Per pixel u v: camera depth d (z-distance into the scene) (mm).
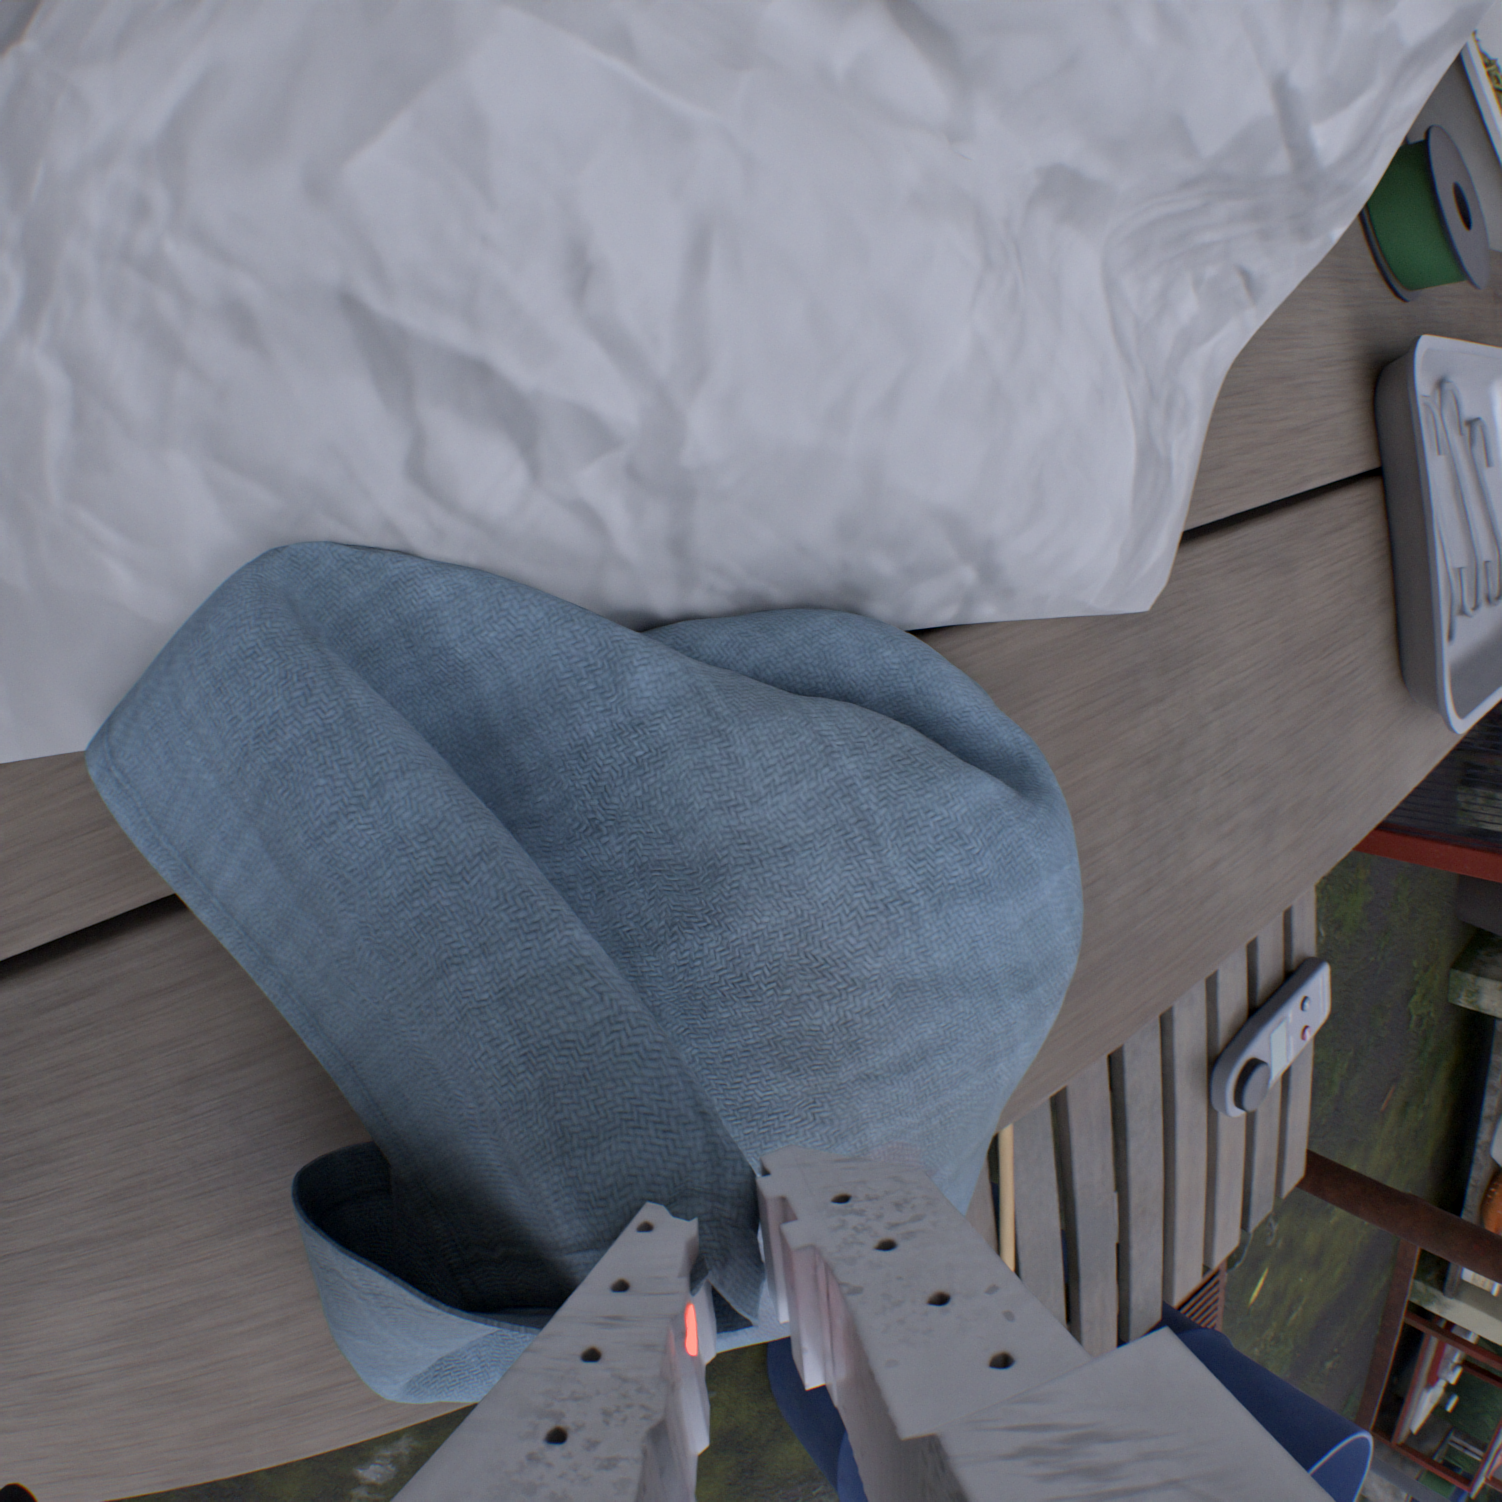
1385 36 110
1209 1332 874
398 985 118
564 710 147
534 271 124
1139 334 189
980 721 164
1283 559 277
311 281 115
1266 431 270
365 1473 989
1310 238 159
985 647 224
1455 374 333
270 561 130
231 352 116
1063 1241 1089
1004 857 148
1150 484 205
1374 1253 2196
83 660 133
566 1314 75
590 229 123
